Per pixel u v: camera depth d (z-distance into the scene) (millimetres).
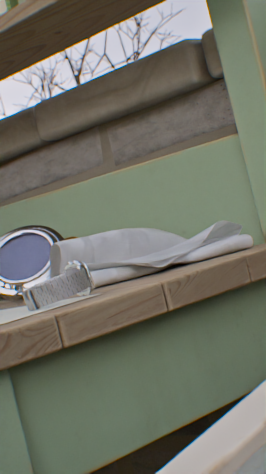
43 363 747
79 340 723
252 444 500
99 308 744
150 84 1179
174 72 1146
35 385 737
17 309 872
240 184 1085
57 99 1312
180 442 1316
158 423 829
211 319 907
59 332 715
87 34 1231
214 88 1152
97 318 741
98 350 792
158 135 1233
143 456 1377
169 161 1159
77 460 755
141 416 816
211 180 1116
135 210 1218
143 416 818
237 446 493
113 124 1295
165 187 1172
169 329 861
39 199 1357
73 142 1357
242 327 939
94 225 1282
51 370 752
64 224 1327
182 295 819
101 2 1080
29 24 1103
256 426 509
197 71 1130
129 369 815
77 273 793
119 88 1220
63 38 1221
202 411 874
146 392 825
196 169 1130
